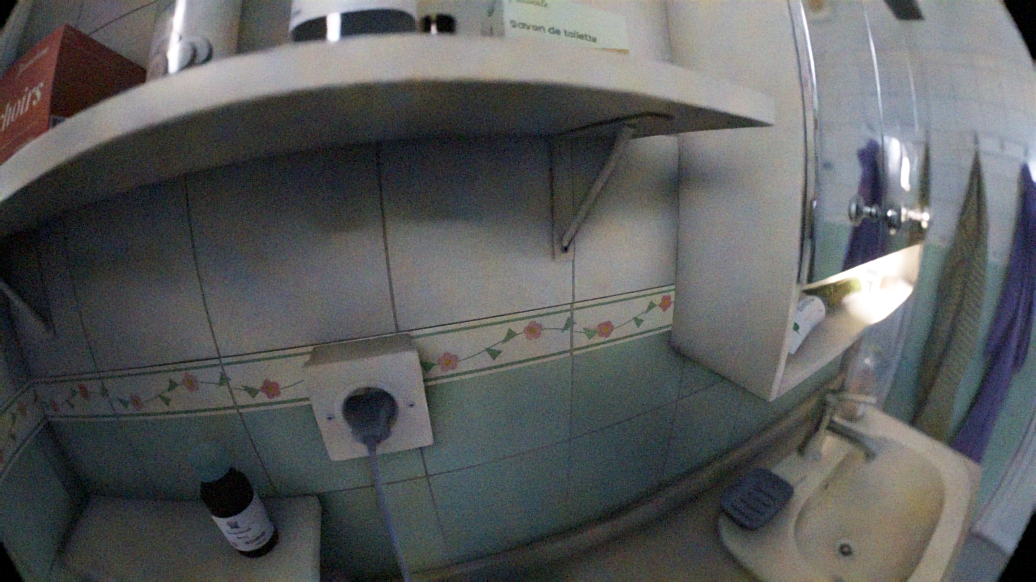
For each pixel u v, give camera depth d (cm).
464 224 27.5
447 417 31.0
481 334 30.1
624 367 36.6
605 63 12.6
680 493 45.8
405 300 27.4
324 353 24.5
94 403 18.3
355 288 25.9
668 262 35.2
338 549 30.7
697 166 30.4
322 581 21.9
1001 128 36.0
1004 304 45.8
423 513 32.9
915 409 88.5
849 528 40.2
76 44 6.2
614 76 12.8
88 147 6.5
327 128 16.1
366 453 24.9
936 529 20.2
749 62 22.0
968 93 48.1
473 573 35.8
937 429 76.2
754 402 49.5
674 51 29.1
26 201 6.5
